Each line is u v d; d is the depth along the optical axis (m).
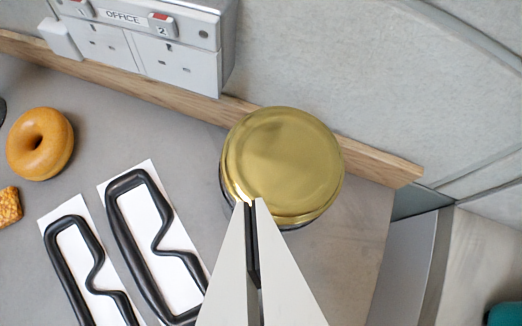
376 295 0.449
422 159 0.285
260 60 0.236
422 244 0.382
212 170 0.324
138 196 0.303
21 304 0.237
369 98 0.231
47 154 0.269
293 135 0.194
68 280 0.250
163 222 0.285
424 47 0.163
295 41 0.203
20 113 0.321
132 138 0.327
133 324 0.244
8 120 0.315
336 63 0.209
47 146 0.270
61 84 0.344
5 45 0.324
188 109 0.329
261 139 0.190
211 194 0.314
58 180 0.297
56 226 0.267
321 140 0.194
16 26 0.298
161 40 0.185
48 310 0.242
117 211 0.286
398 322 0.353
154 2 0.160
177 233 0.294
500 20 0.120
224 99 0.291
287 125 0.196
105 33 0.195
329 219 0.317
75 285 0.255
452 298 0.293
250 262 0.093
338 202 0.326
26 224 0.273
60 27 0.248
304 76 0.236
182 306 0.267
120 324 0.250
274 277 0.086
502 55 0.142
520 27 0.116
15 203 0.268
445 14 0.139
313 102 0.265
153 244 0.279
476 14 0.125
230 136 0.190
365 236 0.314
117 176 0.308
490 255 0.318
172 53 0.195
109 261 0.273
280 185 0.180
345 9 0.162
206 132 0.340
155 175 0.314
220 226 0.302
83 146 0.316
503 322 0.238
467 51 0.150
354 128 0.280
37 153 0.266
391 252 0.463
